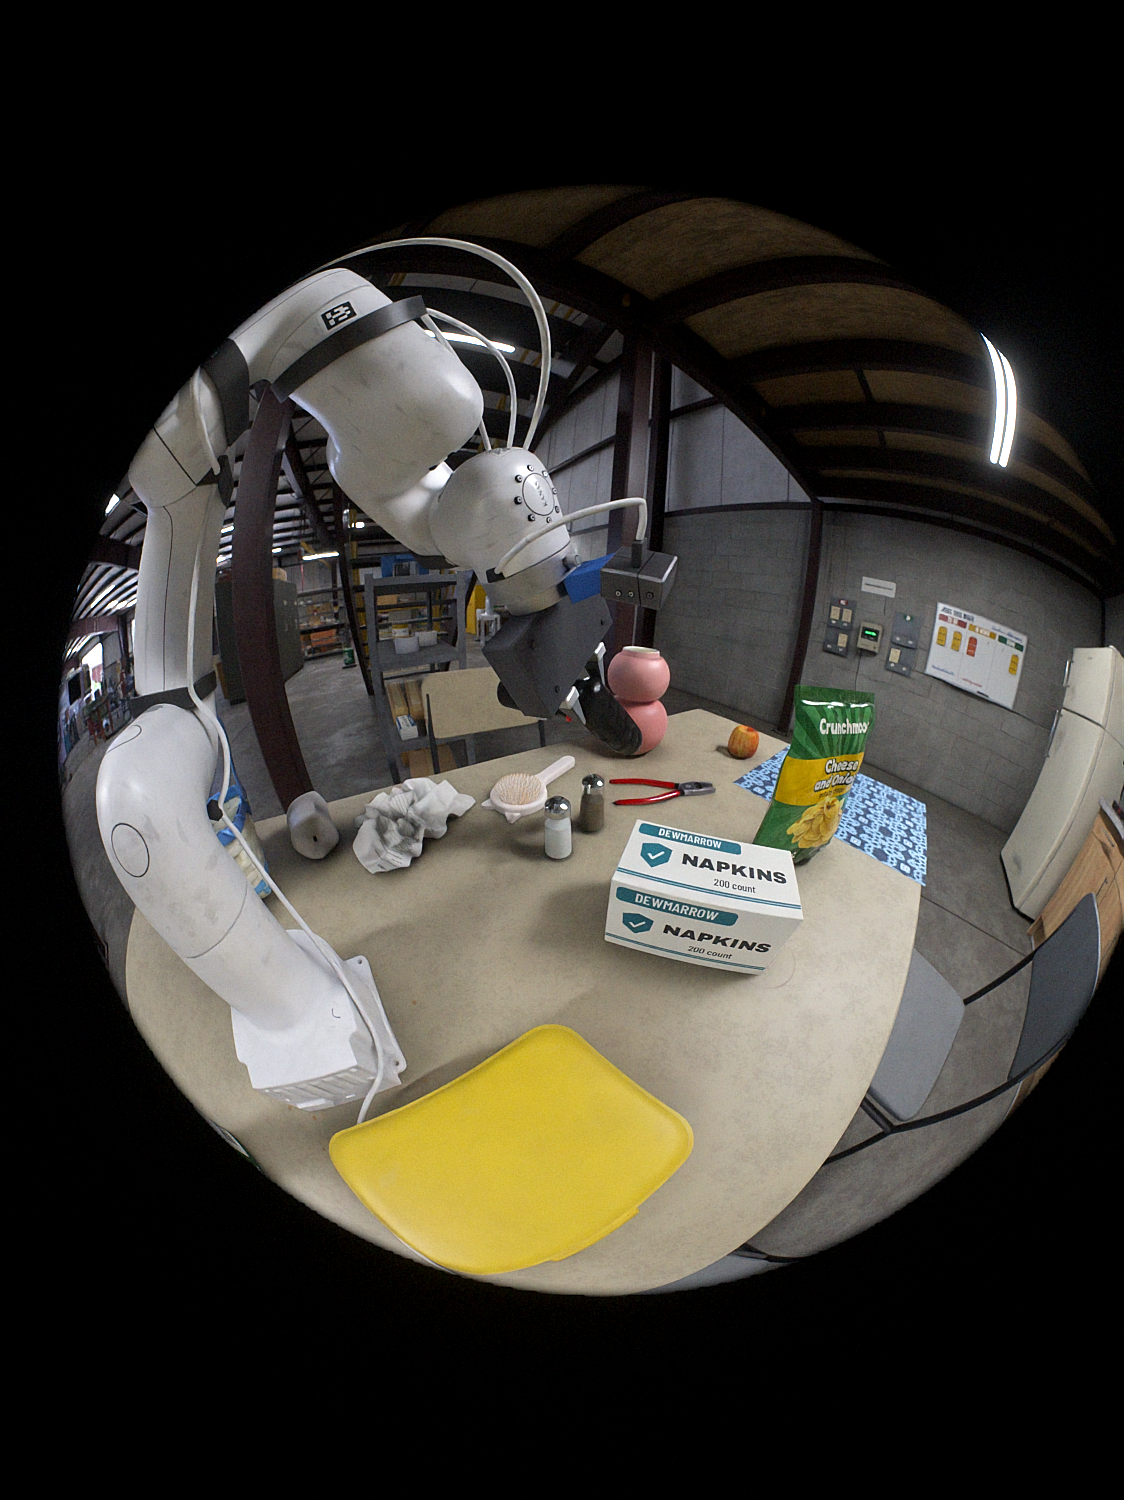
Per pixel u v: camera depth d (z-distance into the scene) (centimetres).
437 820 42.3
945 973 59.9
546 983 24.0
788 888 23.8
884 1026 15.5
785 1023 19.3
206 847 6.8
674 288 42.6
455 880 34.1
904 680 206.3
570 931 29.8
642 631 426.2
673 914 24.4
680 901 23.5
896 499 152.5
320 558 785.4
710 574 346.4
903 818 48.4
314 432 298.4
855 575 218.3
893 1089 17.1
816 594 255.6
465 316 48.7
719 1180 6.9
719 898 23.2
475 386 9.7
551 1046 14.0
